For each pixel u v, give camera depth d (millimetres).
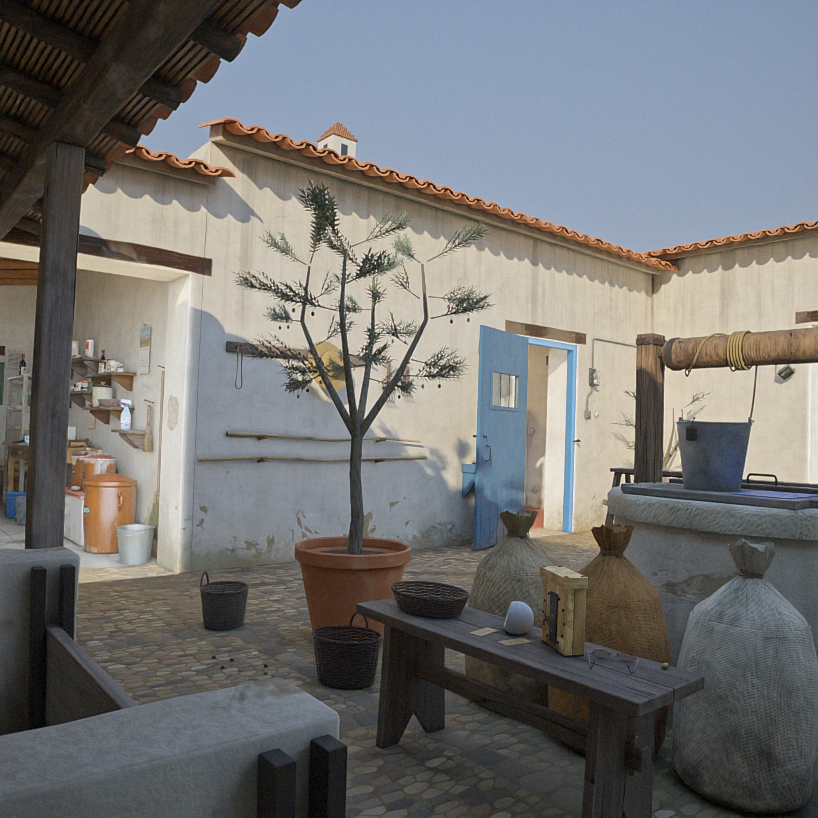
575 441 7672
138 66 2049
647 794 1801
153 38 1893
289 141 5024
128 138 2833
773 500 2366
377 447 6001
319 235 3498
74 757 596
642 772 1690
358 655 2781
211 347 5053
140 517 5806
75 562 1505
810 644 1917
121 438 6276
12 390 8793
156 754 611
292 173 5480
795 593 2315
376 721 2496
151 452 5670
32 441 2593
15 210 3510
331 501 5702
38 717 1418
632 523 2776
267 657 3158
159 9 1756
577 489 7740
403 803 1933
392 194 6112
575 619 1880
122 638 3331
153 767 600
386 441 6063
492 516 6467
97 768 577
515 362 6817
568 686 1706
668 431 8477
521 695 2554
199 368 4995
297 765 692
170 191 4858
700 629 2023
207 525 5029
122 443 6249
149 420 5625
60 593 1473
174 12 1767
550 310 7459
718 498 2519
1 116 2924
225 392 5121
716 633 1972
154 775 600
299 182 5520
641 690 1632
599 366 8007
